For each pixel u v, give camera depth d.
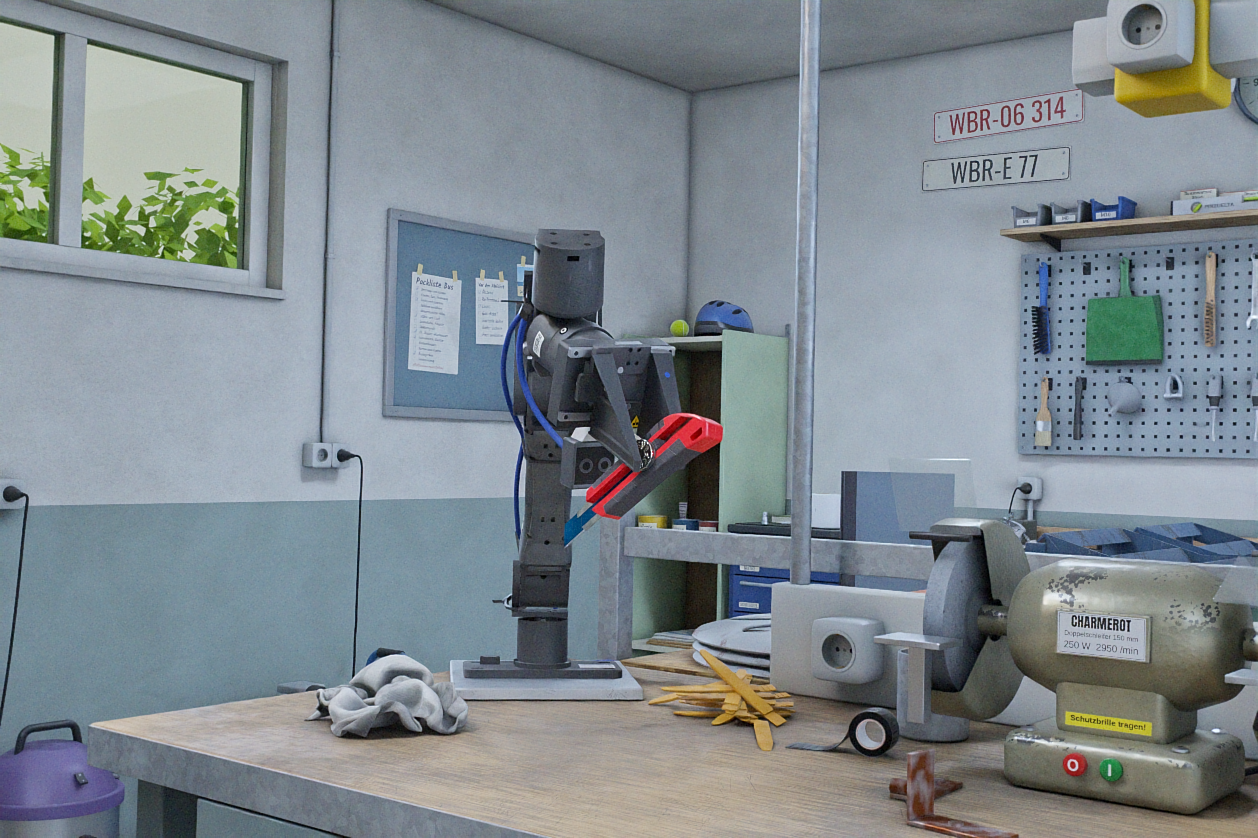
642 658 1.996
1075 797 1.232
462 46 4.606
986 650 1.337
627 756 1.357
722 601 4.931
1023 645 1.281
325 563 4.182
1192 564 1.517
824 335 5.167
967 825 1.114
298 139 4.100
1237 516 4.277
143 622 3.719
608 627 1.986
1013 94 4.752
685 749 1.395
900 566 1.726
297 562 4.103
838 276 5.138
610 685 1.675
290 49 4.077
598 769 1.299
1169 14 1.369
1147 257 4.438
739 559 1.868
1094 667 1.236
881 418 5.015
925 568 1.706
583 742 1.417
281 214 4.070
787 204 5.280
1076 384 4.525
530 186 4.858
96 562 3.615
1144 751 1.196
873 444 5.032
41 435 3.500
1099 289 4.528
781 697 1.582
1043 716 1.528
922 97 4.956
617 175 5.219
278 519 4.051
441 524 4.542
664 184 5.437
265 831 1.282
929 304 4.916
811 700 1.687
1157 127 4.457
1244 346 4.254
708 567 5.436
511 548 4.792
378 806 1.191
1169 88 1.413
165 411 3.767
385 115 4.354
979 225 4.812
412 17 4.438
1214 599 1.200
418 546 4.466
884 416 5.008
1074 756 1.219
